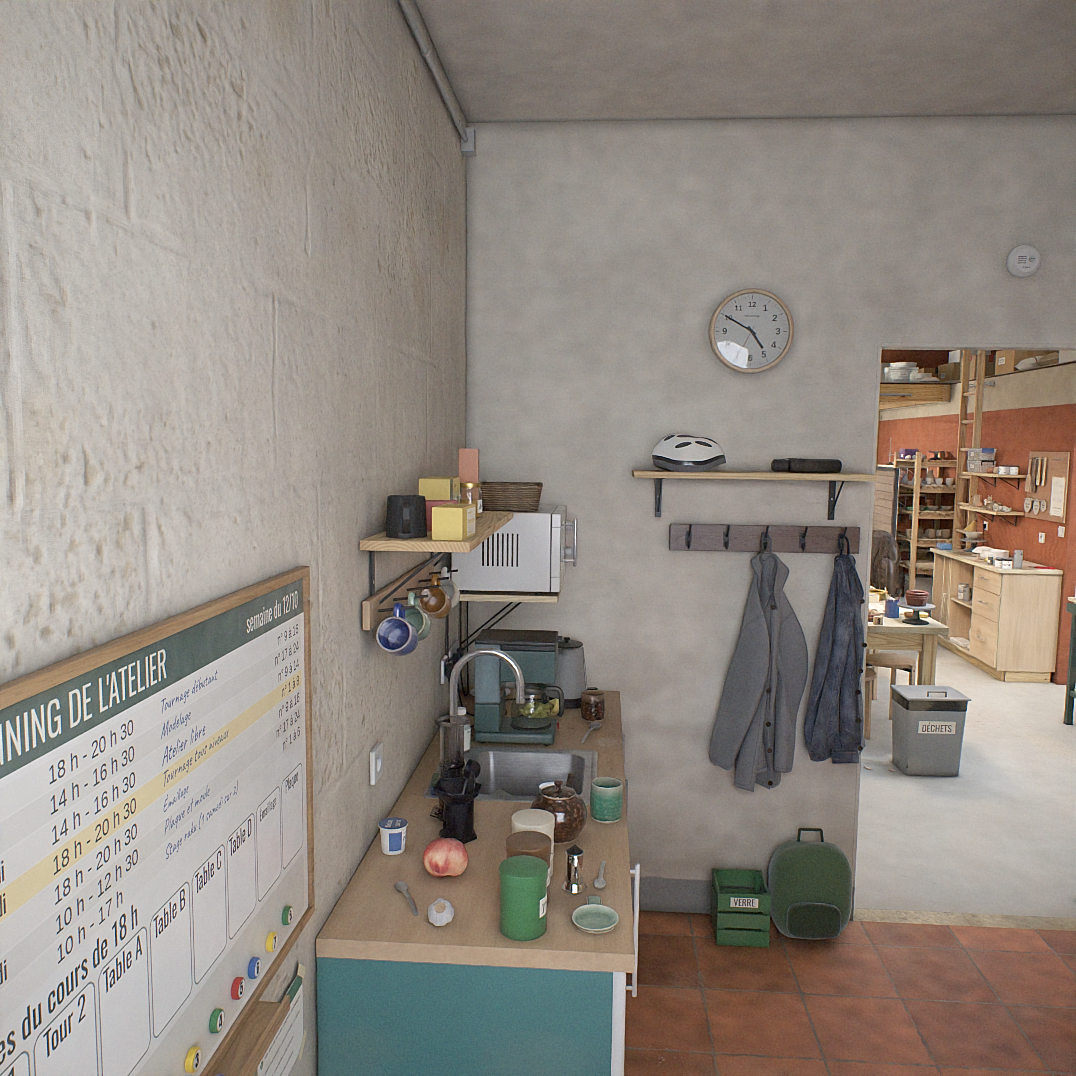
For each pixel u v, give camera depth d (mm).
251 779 1351
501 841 2137
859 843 4228
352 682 1936
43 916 849
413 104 2427
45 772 848
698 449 3187
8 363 808
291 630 1512
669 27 2551
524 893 1699
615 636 3486
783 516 3395
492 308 3390
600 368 3387
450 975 1698
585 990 1683
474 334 3405
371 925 1758
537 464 3440
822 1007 2985
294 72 1518
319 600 1710
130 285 1009
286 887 1511
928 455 10068
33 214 837
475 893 1888
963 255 3255
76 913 903
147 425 1052
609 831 2199
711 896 3529
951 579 8184
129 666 995
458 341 3239
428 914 1753
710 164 3284
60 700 870
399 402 2342
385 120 2135
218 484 1248
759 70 2837
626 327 3364
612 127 3294
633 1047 2776
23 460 831
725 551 3424
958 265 3260
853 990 3081
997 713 6337
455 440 3211
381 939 1709
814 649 3439
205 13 1185
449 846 1937
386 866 2004
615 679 3504
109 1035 969
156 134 1063
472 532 2075
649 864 3572
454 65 2822
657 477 3191
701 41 2637
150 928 1053
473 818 2150
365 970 1709
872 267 3281
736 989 3078
